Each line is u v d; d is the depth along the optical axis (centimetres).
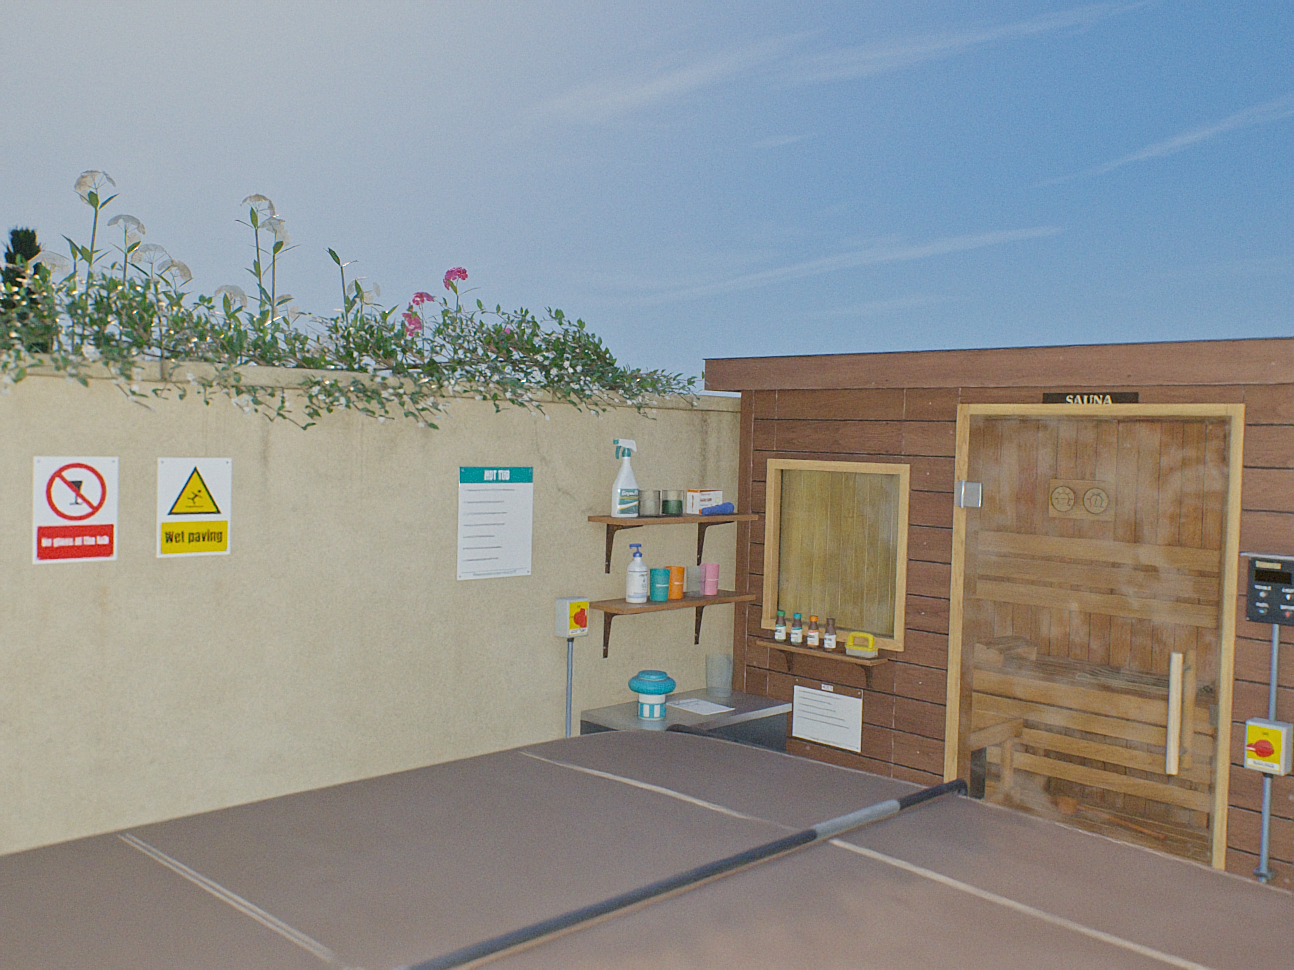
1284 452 322.5
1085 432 528.4
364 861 233.1
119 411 300.8
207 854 237.0
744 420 458.0
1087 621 528.0
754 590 455.2
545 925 196.8
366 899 213.4
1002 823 266.1
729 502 444.1
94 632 298.8
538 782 292.3
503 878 224.9
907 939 202.9
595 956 191.6
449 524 373.2
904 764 407.9
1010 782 429.8
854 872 232.6
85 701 297.9
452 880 223.5
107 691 301.6
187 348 326.5
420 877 225.0
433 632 370.7
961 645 392.2
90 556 296.9
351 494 348.3
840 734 426.4
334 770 348.2
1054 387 369.1
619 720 402.8
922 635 402.7
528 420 393.6
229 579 323.1
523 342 412.8
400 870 228.5
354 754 352.7
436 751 373.3
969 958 197.0
